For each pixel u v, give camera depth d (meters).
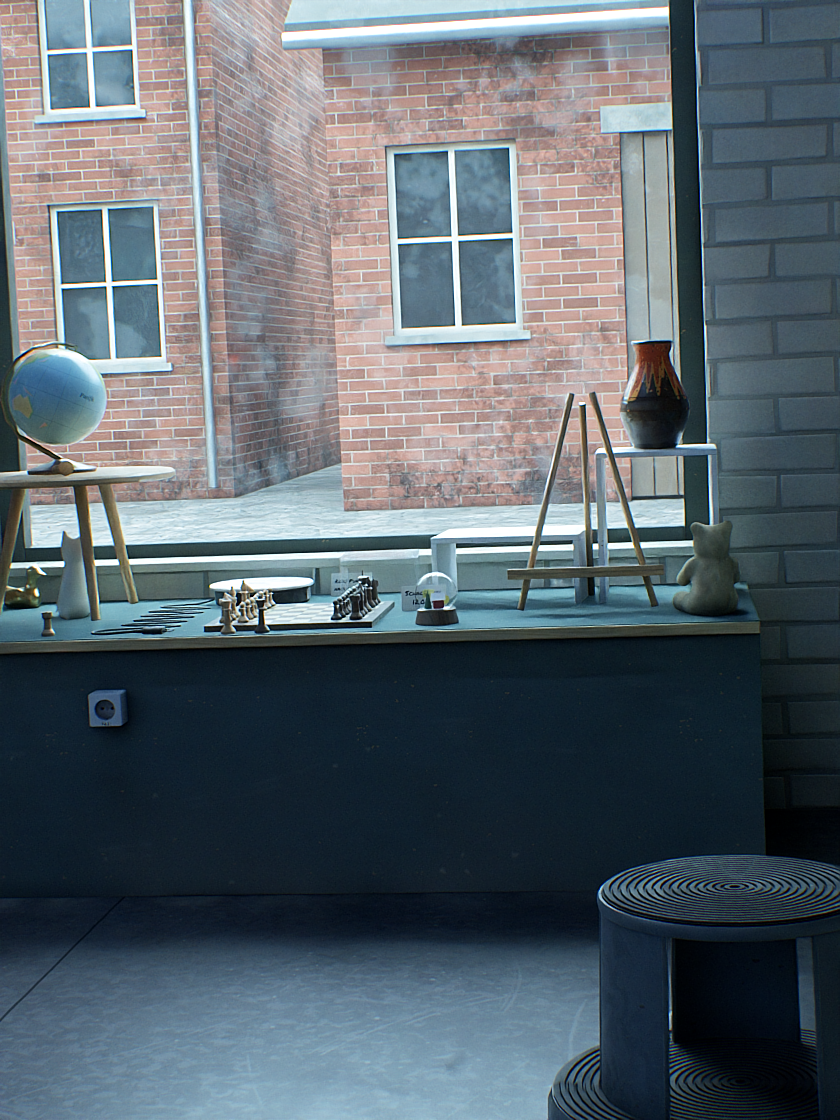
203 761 3.889
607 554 4.286
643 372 4.118
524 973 3.330
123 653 3.887
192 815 3.902
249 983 3.341
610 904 2.120
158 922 3.739
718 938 2.021
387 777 3.850
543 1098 2.762
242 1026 3.122
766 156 4.292
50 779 3.928
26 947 3.612
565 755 3.807
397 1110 2.741
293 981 3.341
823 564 4.362
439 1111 2.731
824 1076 2.044
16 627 4.111
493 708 3.814
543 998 3.195
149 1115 2.763
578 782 3.809
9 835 3.949
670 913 2.065
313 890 3.889
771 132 4.286
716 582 3.788
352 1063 2.934
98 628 4.035
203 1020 3.160
